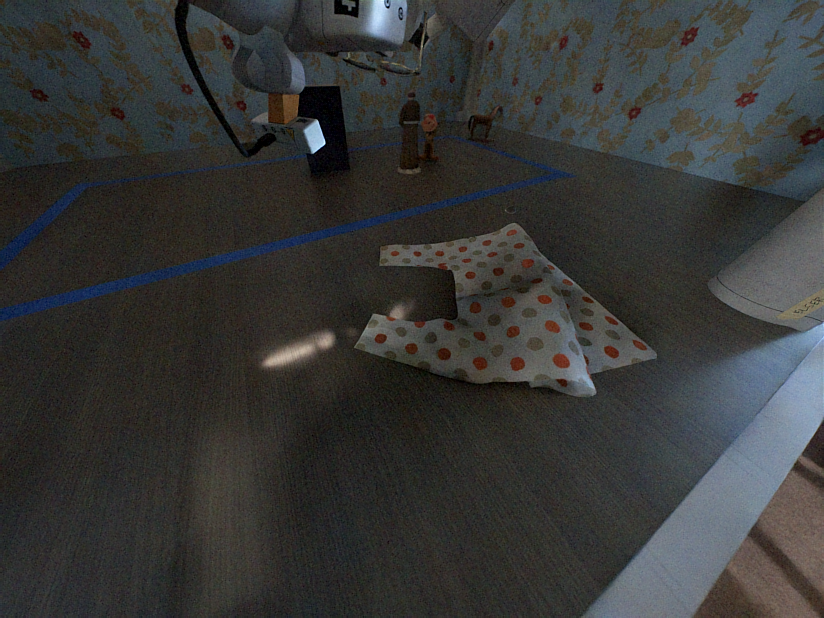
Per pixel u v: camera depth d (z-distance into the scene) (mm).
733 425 207
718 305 307
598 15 708
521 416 213
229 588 144
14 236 431
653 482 179
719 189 575
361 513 168
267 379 238
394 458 190
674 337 272
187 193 566
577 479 181
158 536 160
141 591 143
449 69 1060
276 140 282
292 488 177
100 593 143
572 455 192
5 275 353
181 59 720
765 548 648
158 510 169
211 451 194
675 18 594
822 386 234
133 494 175
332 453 193
